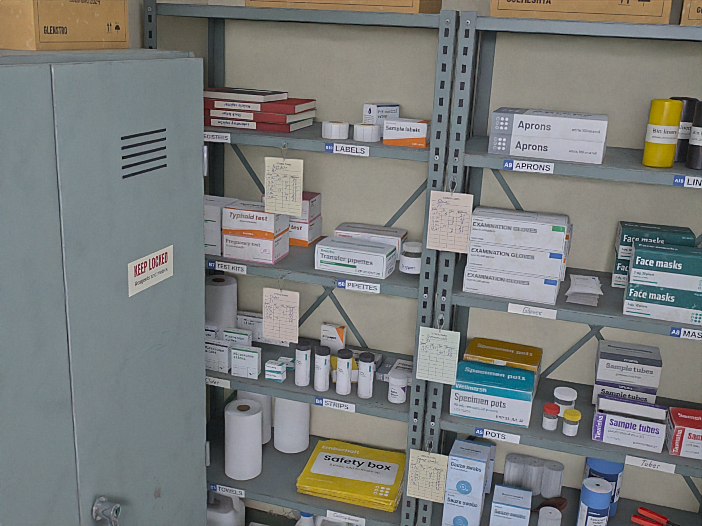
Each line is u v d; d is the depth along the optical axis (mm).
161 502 1550
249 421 2337
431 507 2154
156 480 1518
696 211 2124
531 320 2349
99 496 1327
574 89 2137
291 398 2204
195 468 1682
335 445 2522
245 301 2637
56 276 1139
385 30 2251
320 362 2176
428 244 1936
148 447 1470
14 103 1009
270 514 2821
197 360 1622
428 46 2226
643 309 1864
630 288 1861
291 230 2330
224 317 2407
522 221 1896
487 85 2192
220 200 2230
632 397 2148
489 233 1927
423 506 2161
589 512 2079
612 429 1981
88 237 1202
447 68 1824
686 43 2022
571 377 2358
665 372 2267
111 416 1332
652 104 1780
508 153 1881
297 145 1995
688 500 2349
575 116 1861
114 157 1240
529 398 2027
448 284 1965
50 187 1100
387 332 2506
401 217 2388
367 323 2519
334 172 2416
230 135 2044
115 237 1273
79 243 1182
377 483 2320
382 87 2299
